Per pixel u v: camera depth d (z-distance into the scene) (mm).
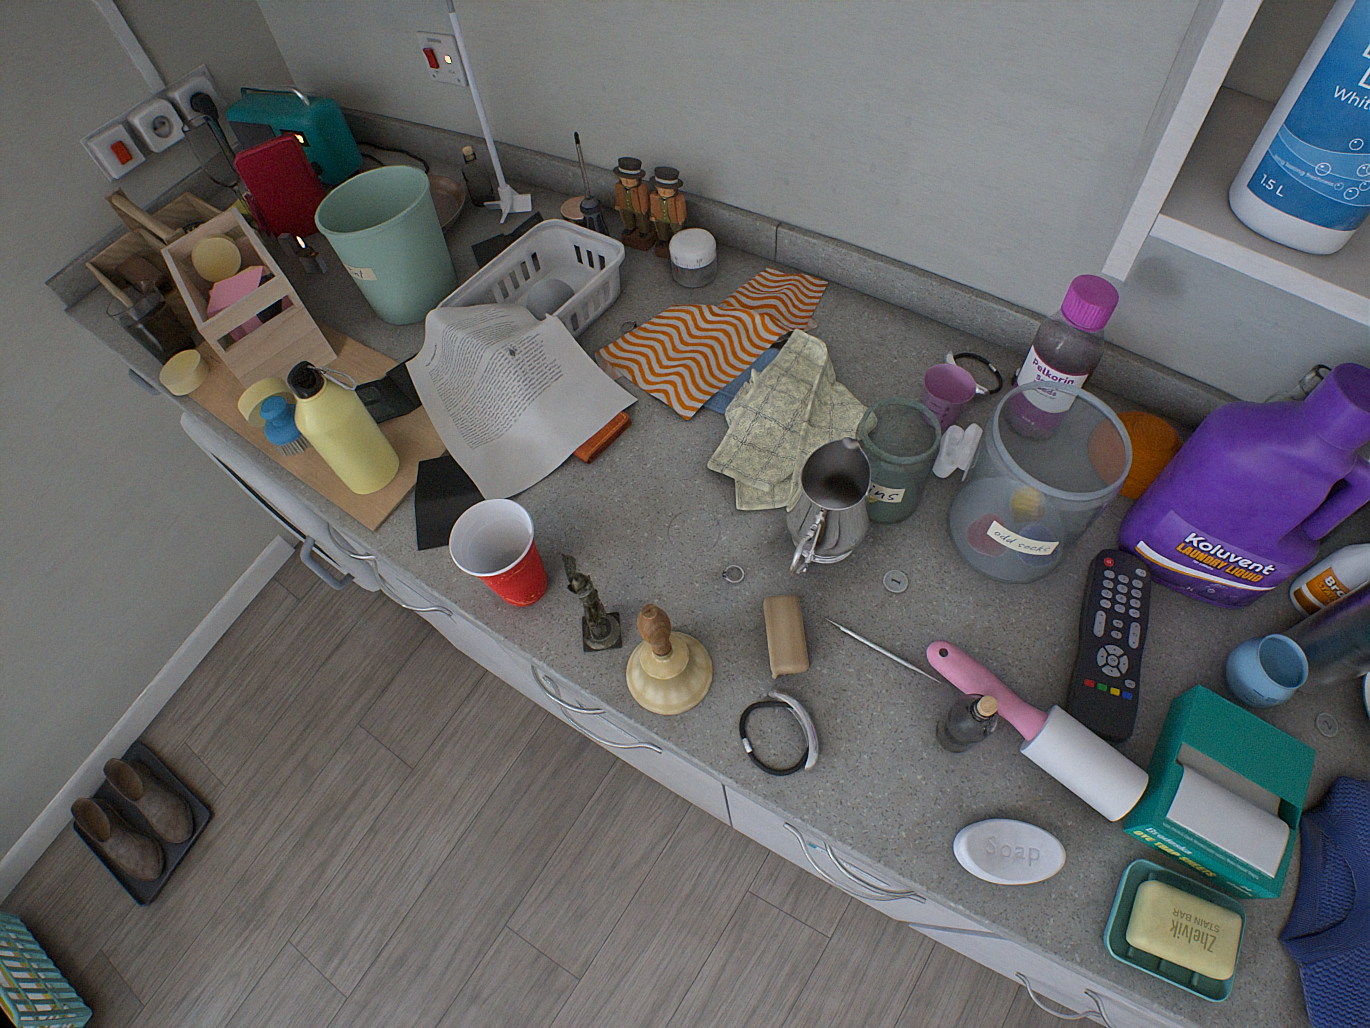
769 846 1215
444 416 825
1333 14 297
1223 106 481
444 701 1557
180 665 1565
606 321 906
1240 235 386
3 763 1210
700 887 1324
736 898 1310
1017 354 846
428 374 856
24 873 1315
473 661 1609
